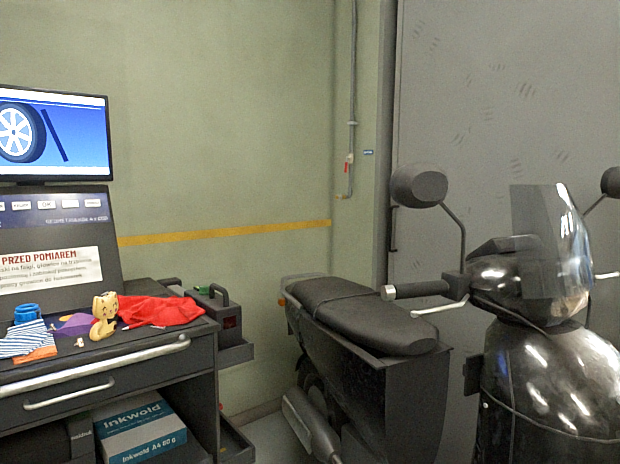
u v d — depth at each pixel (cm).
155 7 167.6
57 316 114.4
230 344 118.8
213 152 190.3
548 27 130.8
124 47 162.5
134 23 163.7
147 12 166.1
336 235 236.9
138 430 120.8
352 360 137.7
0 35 139.4
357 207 221.3
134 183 170.9
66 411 91.6
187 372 107.2
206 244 193.8
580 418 76.9
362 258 221.7
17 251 117.7
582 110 125.4
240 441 130.6
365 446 148.7
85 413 109.2
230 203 198.7
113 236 133.4
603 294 125.3
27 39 143.9
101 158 130.7
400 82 178.1
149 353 94.1
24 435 106.5
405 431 134.3
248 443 126.6
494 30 144.3
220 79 188.0
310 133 222.6
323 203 234.2
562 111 129.7
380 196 192.6
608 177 106.5
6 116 115.1
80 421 106.3
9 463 97.8
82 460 107.7
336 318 149.5
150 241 177.7
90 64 156.2
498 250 94.8
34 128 119.3
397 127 181.1
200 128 185.1
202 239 192.2
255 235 209.4
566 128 129.2
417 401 135.0
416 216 177.6
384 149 190.4
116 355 94.8
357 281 226.4
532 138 137.4
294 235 224.5
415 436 136.8
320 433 157.1
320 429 158.7
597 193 124.2
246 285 209.8
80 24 152.7
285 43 206.4
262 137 205.0
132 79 165.7
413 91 173.3
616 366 85.4
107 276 129.3
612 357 86.7
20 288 115.8
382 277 200.5
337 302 161.6
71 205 128.2
